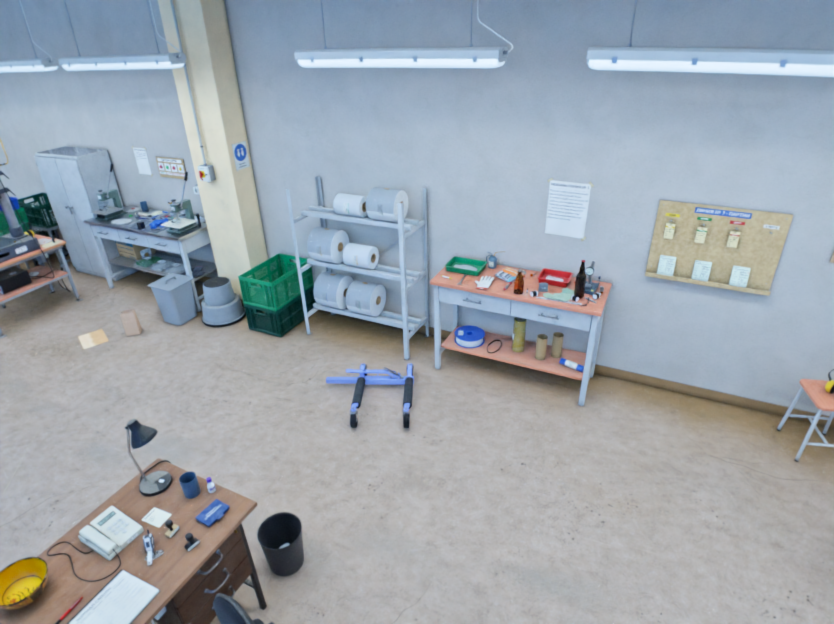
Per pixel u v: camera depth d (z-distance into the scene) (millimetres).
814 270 3310
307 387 4311
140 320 5388
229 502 2339
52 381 4469
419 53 2740
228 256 5336
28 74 5902
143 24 4829
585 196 3757
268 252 5449
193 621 2158
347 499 3277
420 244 4571
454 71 3768
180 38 4337
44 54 5628
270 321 5255
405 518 3139
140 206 6053
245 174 4953
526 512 3150
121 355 4809
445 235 4419
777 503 3132
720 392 3955
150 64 3599
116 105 5478
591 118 3505
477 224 4241
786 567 2757
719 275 3575
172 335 5104
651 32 3131
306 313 4930
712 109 3171
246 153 4908
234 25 4401
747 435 3660
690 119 3248
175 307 5156
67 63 3963
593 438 3691
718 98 3131
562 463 3492
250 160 4976
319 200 4815
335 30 4025
